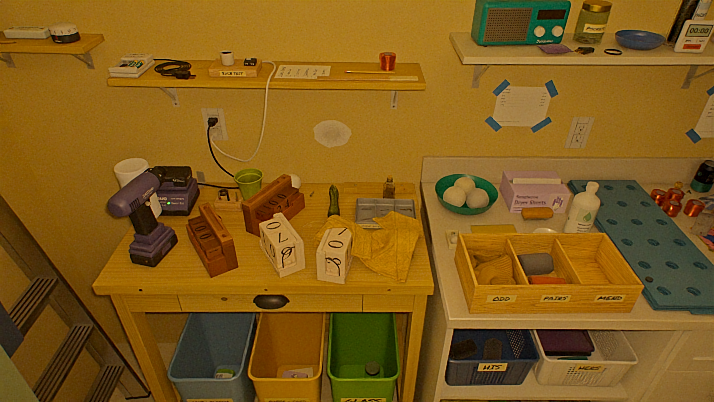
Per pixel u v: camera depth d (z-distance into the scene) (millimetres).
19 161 1543
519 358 1491
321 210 1501
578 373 1470
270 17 1318
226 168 1607
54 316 1726
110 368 1765
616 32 1264
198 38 1350
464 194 1459
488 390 1443
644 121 1519
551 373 1408
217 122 1488
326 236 1238
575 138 1545
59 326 1756
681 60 1181
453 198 1445
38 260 1472
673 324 1147
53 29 1236
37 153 1566
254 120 1502
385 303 1329
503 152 1581
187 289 1231
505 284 1125
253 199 1378
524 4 1171
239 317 1899
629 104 1484
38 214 1635
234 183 1623
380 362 2054
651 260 1277
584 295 1113
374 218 1422
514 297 1111
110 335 2116
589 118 1506
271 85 1257
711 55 1188
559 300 1121
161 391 1568
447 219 1455
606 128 1532
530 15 1186
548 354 1529
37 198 1629
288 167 1607
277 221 1293
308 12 1311
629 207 1479
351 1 1295
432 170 1598
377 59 1390
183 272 1261
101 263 1859
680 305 1147
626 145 1570
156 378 1525
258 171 1539
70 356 1540
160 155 1575
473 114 1498
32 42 1260
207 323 1909
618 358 1455
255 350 1664
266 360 1834
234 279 1242
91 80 1421
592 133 1543
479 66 1403
